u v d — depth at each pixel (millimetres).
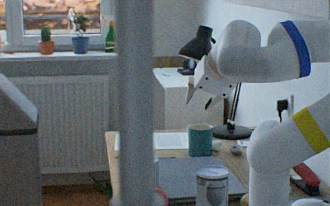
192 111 2781
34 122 2765
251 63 1057
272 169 1040
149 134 338
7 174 2782
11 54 3464
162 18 3540
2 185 2788
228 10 2767
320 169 1724
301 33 1068
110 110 3614
